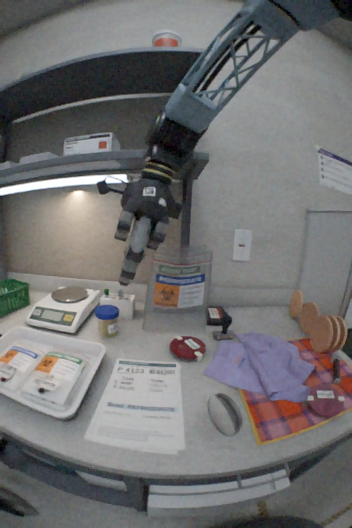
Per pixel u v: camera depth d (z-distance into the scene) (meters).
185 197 0.609
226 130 0.594
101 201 0.684
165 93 0.576
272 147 0.589
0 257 0.709
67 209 0.699
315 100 0.499
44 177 0.507
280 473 0.279
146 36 0.497
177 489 0.303
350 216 0.392
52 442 0.181
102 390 0.312
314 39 0.348
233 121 0.582
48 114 0.615
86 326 0.535
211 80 0.216
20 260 0.762
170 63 0.371
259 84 0.525
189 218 0.622
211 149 0.616
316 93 0.486
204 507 0.241
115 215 0.692
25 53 0.513
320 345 0.362
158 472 0.160
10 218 0.724
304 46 0.396
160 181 0.331
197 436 0.220
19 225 0.728
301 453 0.144
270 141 0.584
